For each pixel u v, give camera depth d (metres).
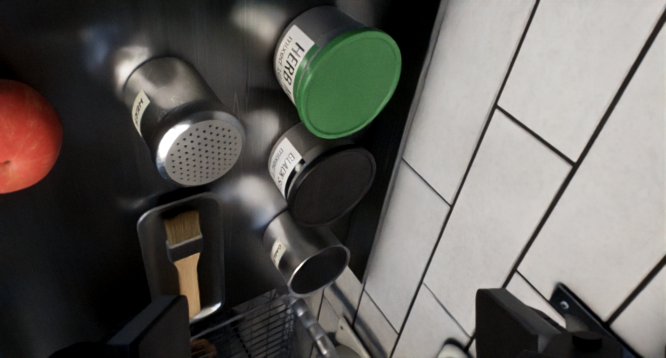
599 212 0.454
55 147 0.380
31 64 0.395
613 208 0.442
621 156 0.422
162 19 0.431
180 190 0.567
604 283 0.471
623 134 0.415
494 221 0.569
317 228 0.679
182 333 0.132
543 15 0.445
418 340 0.779
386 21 0.577
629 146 0.414
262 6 0.476
